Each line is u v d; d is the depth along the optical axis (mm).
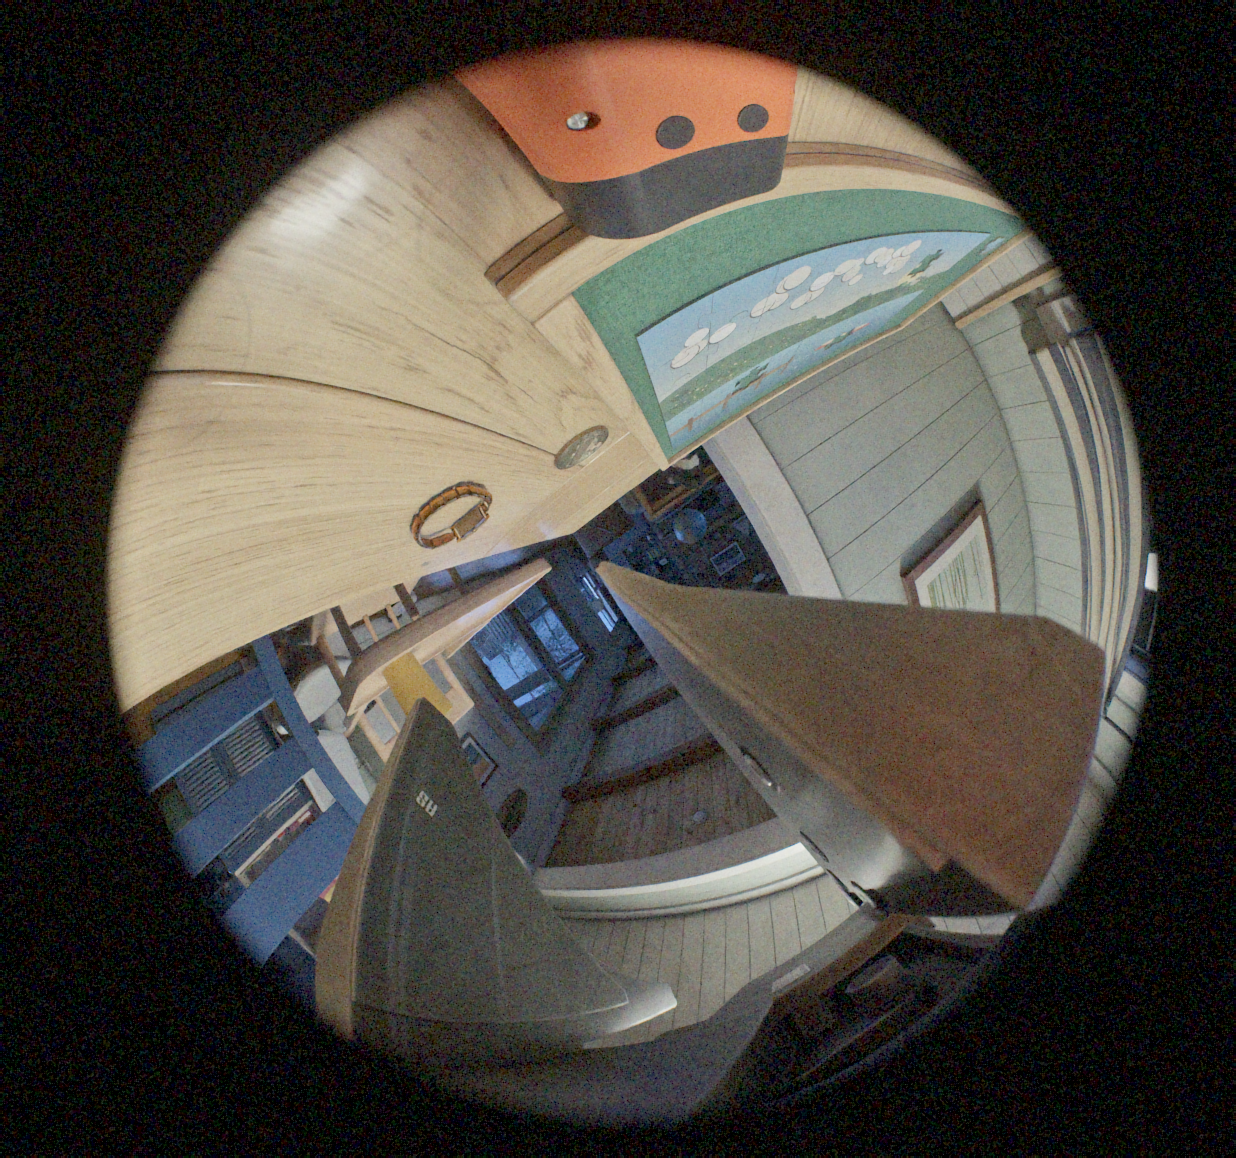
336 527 91
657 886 1051
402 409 75
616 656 6175
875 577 633
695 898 1086
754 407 410
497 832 53
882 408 529
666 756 2550
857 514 610
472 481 159
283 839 468
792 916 789
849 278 106
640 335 108
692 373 180
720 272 84
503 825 2049
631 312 92
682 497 2410
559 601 5335
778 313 138
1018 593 499
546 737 3267
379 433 75
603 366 107
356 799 244
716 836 1609
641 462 416
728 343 157
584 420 185
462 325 62
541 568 574
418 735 52
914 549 592
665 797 2266
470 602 394
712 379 212
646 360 133
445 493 143
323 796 629
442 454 116
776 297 116
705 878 985
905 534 591
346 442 64
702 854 1093
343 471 73
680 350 140
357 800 244
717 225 55
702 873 990
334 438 58
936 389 461
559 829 2506
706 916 1054
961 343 368
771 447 616
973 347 343
